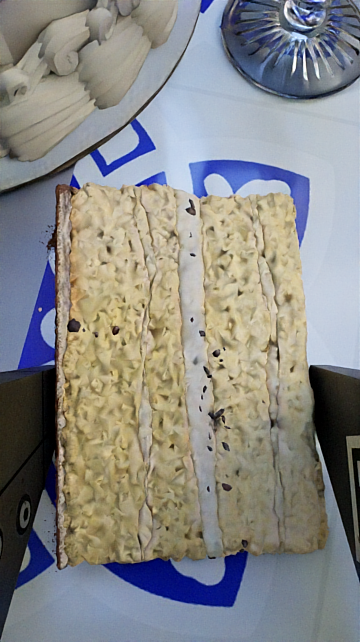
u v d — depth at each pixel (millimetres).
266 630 123
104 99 144
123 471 105
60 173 149
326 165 151
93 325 112
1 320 139
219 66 157
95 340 111
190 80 156
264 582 125
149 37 150
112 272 114
